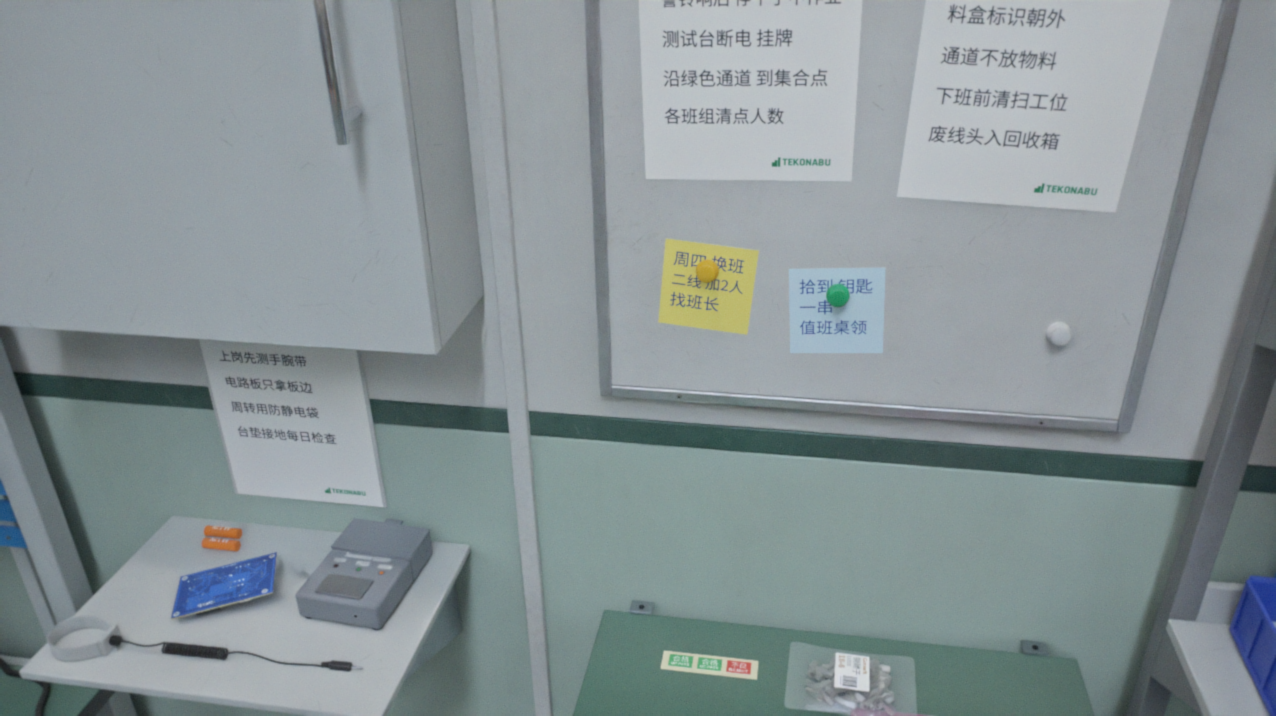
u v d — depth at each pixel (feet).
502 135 3.325
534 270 3.587
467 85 3.303
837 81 3.047
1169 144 2.974
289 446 4.154
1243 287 3.191
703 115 3.166
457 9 3.190
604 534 4.110
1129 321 3.254
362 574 3.886
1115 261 3.168
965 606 3.977
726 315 3.485
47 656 3.681
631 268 3.462
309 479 4.222
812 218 3.268
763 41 3.028
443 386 3.893
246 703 3.481
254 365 3.985
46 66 2.958
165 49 2.869
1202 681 3.331
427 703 4.786
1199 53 2.844
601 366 3.655
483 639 4.517
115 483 4.439
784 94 3.092
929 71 2.989
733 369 3.584
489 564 4.295
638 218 3.370
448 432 3.995
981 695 3.755
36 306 3.391
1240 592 3.505
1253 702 3.245
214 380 4.055
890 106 3.058
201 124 2.963
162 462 4.332
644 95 3.167
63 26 2.888
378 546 4.026
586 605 4.313
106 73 2.936
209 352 3.992
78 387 4.209
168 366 4.074
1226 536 3.630
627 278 3.483
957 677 3.839
